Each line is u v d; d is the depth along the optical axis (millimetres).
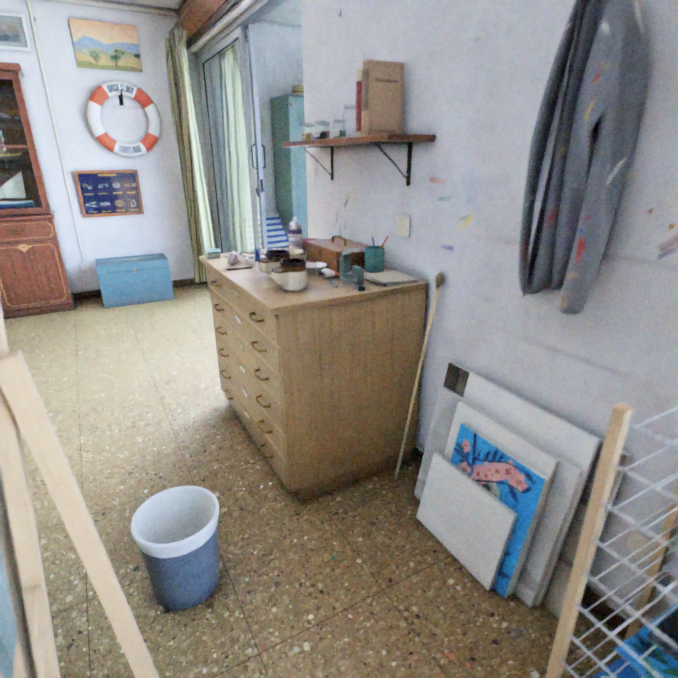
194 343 3276
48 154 3880
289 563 1487
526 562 1339
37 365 2948
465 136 1423
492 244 1408
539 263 1097
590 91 918
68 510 726
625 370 1115
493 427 1423
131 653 876
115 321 3740
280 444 1682
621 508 1192
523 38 1190
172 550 1227
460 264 1545
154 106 4067
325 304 1497
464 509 1471
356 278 1573
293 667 1183
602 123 924
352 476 1831
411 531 1609
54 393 2590
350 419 1726
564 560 1279
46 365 2947
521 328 1369
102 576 792
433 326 1733
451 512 1519
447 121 1477
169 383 2693
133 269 4074
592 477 1209
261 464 1970
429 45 1485
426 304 1745
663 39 922
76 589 1404
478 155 1391
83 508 736
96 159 4055
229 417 2332
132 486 1845
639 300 1056
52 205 4009
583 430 1227
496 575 1375
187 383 2691
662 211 981
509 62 1239
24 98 3446
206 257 2145
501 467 1373
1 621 996
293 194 4568
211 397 2530
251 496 1784
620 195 1050
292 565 1480
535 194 1125
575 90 970
